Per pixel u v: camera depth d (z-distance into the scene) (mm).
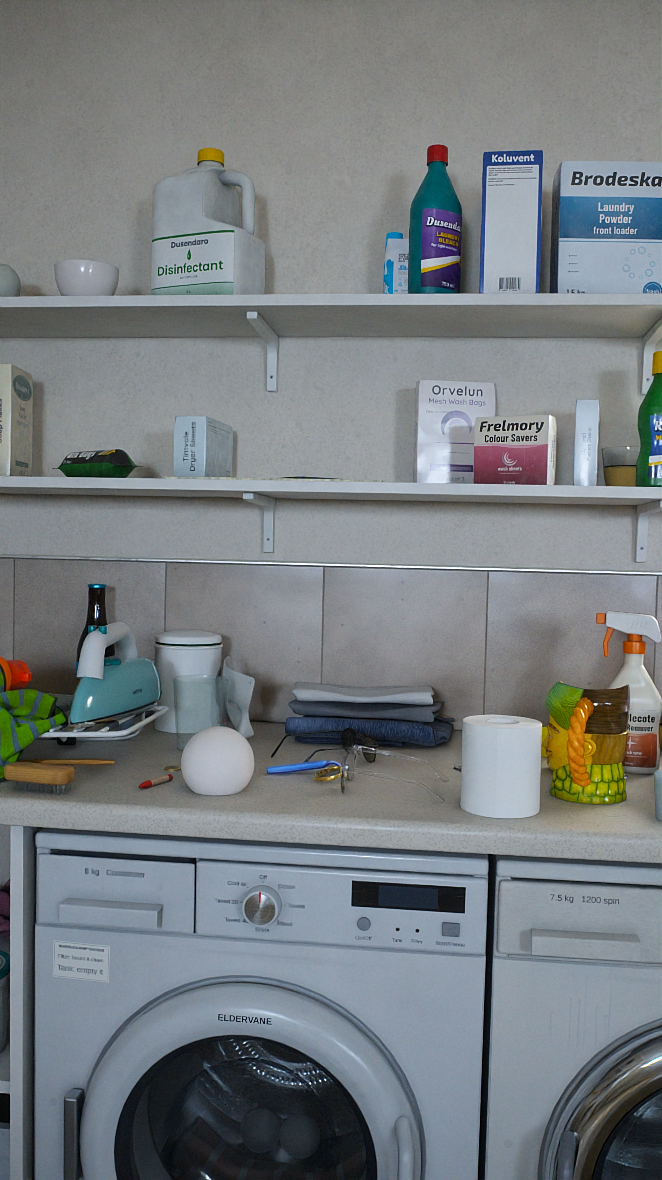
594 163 1640
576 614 1834
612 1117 1215
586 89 1803
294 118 1866
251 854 1300
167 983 1322
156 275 1758
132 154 1905
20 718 1411
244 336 1885
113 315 1731
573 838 1218
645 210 1639
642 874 1243
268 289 1885
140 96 1898
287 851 1295
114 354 1925
